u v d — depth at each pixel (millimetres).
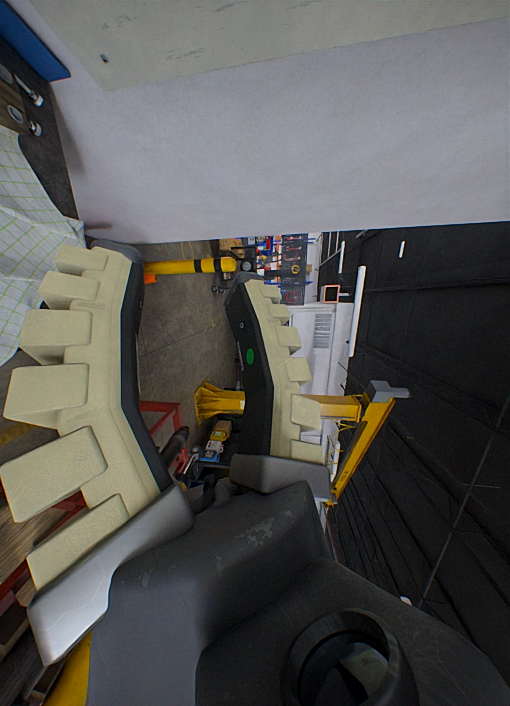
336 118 488
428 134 541
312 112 471
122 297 52
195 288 3054
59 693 554
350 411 2994
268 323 71
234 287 81
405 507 4251
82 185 740
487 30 327
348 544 7345
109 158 606
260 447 51
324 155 615
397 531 4496
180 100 435
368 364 6047
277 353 66
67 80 389
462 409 2586
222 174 697
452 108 466
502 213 1068
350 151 600
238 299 78
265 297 77
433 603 3461
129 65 332
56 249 405
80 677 583
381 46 348
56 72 365
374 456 5606
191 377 2968
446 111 473
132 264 58
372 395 2811
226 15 276
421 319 3885
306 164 654
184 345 2718
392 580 4624
